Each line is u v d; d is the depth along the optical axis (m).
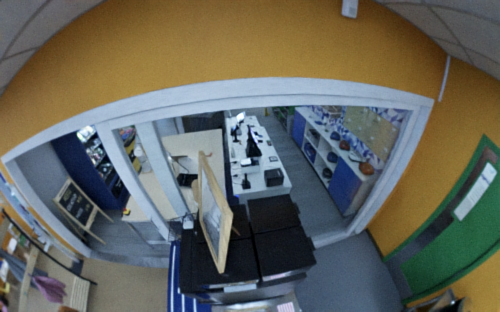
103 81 0.515
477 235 0.404
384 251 1.697
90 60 0.435
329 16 0.521
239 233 0.604
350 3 0.423
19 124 0.363
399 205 1.531
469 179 0.607
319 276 1.725
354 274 1.652
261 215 0.641
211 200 0.432
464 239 0.549
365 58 0.652
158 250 2.010
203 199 0.537
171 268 1.081
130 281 1.531
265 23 0.530
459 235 0.625
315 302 1.450
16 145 0.409
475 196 0.833
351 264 1.779
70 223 1.483
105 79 0.514
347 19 0.527
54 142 1.394
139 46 0.484
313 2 0.480
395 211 1.592
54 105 0.462
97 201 2.241
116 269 1.616
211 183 0.376
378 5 0.461
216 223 0.418
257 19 0.516
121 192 2.545
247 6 0.477
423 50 0.601
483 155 0.448
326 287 1.588
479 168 0.495
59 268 1.177
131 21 0.407
